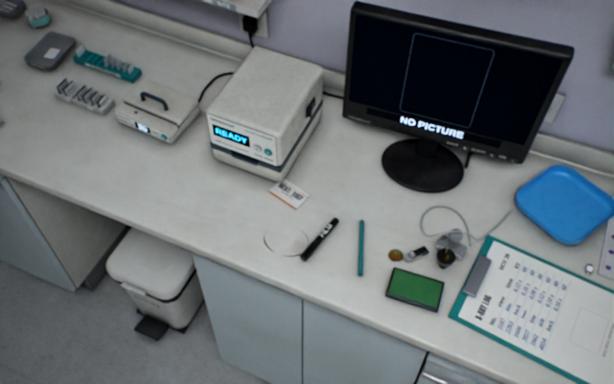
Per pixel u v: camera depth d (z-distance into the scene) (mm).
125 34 1751
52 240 1926
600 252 1311
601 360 1165
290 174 1442
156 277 1885
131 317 2195
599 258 1302
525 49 1104
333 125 1537
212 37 1666
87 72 1656
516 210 1377
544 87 1149
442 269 1286
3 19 1787
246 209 1381
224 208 1383
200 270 1510
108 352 2118
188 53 1703
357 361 1507
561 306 1231
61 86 1575
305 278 1273
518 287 1256
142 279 1886
